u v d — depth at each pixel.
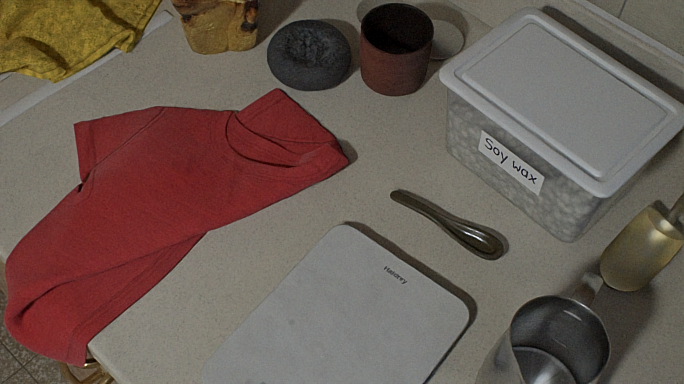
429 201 0.882
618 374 0.777
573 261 0.844
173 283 0.822
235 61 0.990
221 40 0.977
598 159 0.761
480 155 0.869
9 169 0.895
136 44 1.003
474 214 0.874
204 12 0.931
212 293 0.816
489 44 0.843
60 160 0.903
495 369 0.698
